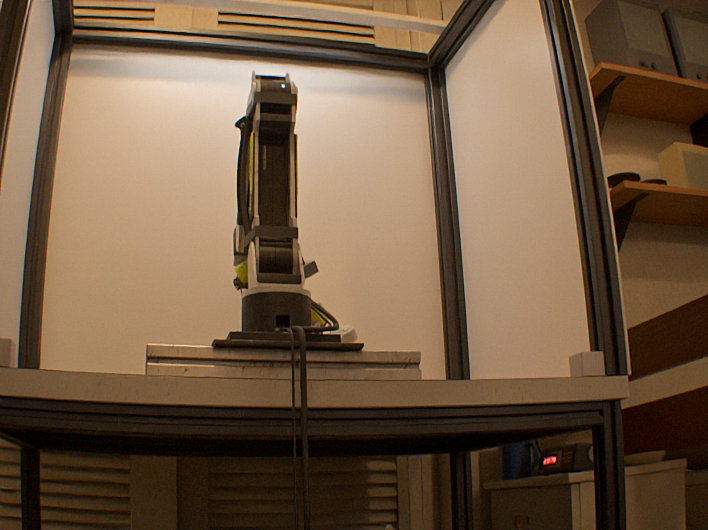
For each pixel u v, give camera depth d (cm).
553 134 130.5
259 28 200.0
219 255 158.0
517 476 158.0
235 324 154.5
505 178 148.5
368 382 95.3
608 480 100.5
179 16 189.9
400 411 96.2
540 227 134.0
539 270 133.6
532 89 138.3
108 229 153.6
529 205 138.4
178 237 156.9
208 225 159.3
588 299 110.5
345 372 96.2
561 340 124.7
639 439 159.0
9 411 84.6
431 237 171.4
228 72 171.3
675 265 198.2
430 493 171.2
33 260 144.6
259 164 115.3
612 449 102.9
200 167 162.7
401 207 171.8
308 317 102.5
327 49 175.1
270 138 117.1
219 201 161.5
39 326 140.3
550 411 101.4
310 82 175.8
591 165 115.5
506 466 159.8
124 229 154.5
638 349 163.0
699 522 137.7
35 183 148.3
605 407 103.7
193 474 161.0
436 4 204.6
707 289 198.6
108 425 86.7
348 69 179.5
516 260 142.5
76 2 185.8
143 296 151.4
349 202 169.0
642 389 184.3
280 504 164.2
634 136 208.3
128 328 148.7
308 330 94.6
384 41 205.9
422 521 168.7
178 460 161.2
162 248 155.3
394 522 169.1
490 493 167.5
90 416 87.1
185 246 156.7
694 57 200.5
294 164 113.0
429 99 180.8
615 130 207.2
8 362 84.9
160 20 188.4
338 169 170.7
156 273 153.5
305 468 84.2
